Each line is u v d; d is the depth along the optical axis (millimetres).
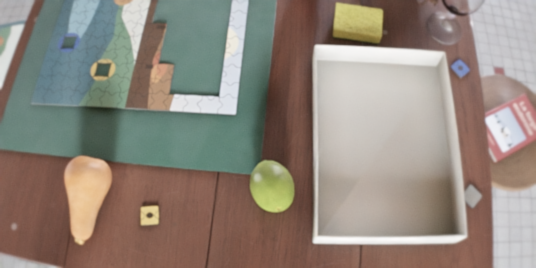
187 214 641
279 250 618
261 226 631
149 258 618
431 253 606
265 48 740
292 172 661
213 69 728
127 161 672
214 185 657
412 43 741
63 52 751
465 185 642
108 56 742
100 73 733
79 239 611
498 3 1661
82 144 685
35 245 626
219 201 647
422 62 714
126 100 708
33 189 661
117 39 755
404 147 665
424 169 651
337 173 653
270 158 670
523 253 1274
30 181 666
